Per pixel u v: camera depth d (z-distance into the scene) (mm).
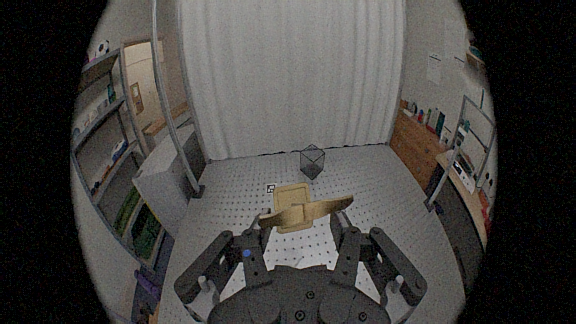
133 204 550
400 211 325
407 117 820
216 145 591
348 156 586
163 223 562
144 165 438
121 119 490
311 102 533
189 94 433
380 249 52
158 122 876
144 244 580
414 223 268
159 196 443
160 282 542
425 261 156
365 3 275
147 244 622
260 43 393
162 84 239
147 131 761
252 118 545
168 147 545
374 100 519
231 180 524
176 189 446
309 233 348
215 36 348
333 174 510
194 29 307
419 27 427
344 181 476
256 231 92
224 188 493
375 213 352
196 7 257
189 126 729
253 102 512
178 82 1423
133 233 527
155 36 151
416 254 193
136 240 508
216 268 59
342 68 452
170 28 993
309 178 506
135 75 1024
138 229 625
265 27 362
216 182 519
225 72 433
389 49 369
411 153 817
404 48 325
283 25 359
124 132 555
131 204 525
